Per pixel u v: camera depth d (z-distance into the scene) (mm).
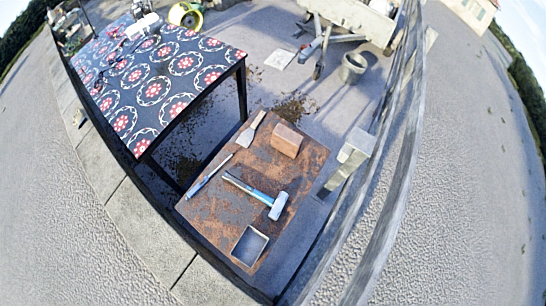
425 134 1867
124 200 917
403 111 1972
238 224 722
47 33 2338
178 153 1593
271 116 923
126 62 957
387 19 1432
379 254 389
